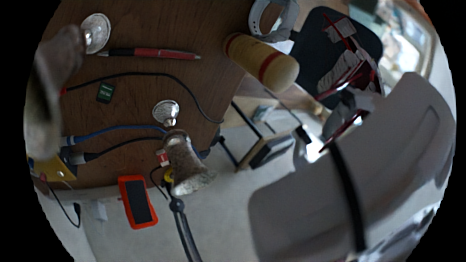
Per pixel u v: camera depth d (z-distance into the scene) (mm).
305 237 54
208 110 264
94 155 118
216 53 181
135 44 102
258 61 130
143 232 380
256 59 132
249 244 573
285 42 1232
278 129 1876
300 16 1022
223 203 746
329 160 74
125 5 60
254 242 67
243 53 144
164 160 272
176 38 130
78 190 122
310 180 77
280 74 120
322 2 947
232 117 1208
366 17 849
